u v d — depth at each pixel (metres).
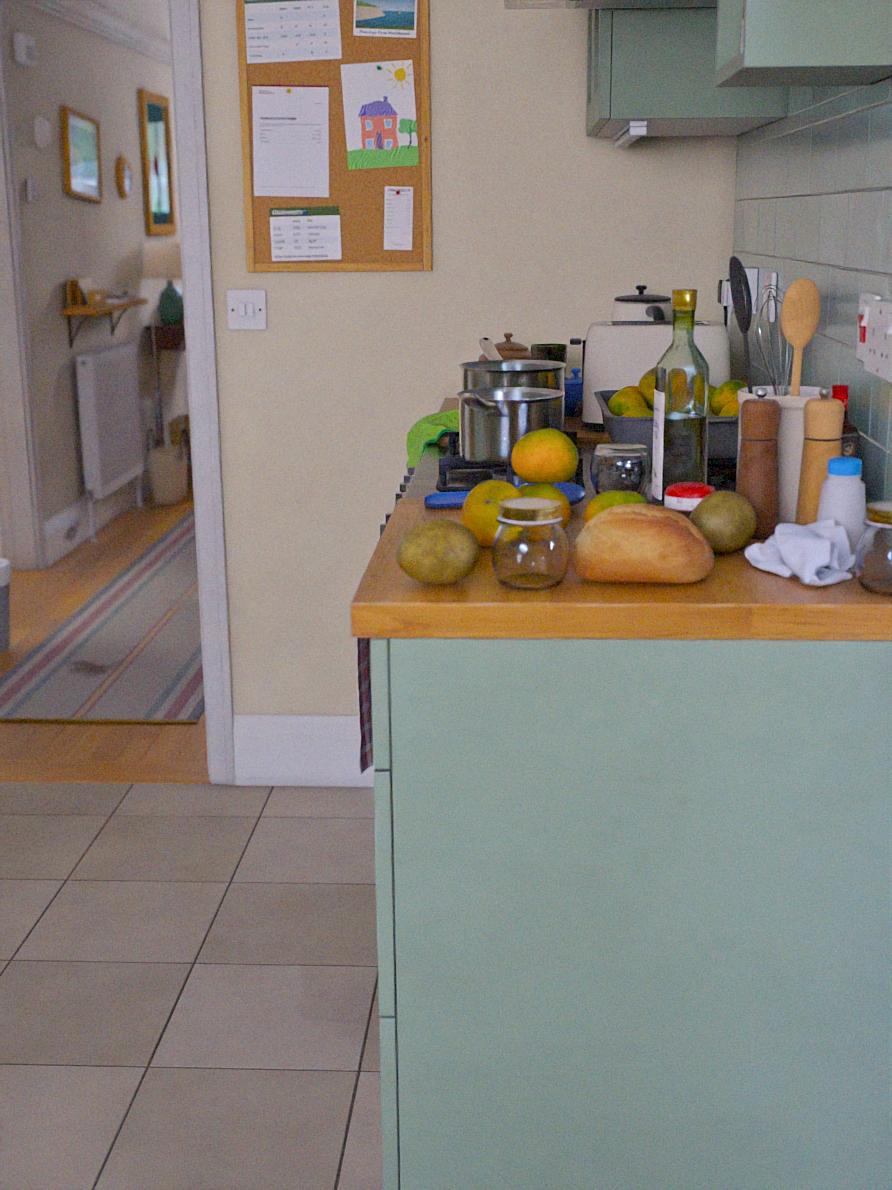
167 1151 2.118
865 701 1.513
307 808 3.346
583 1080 1.636
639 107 2.503
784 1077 1.622
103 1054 2.366
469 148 3.125
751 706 1.520
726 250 3.150
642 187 3.127
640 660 1.514
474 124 3.112
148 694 4.146
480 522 1.734
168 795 3.429
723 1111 1.636
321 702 3.445
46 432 5.741
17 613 5.036
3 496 5.584
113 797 3.420
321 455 3.302
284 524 3.345
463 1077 1.642
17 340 5.424
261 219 3.172
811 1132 1.637
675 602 1.503
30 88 5.542
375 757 1.556
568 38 3.061
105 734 3.841
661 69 2.486
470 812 1.564
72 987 2.573
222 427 3.298
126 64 6.864
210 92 3.123
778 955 1.587
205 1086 2.276
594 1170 1.663
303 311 3.226
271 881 2.979
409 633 1.519
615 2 2.356
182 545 6.040
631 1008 1.611
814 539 1.566
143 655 4.518
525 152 3.121
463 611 1.510
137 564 5.714
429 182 3.131
